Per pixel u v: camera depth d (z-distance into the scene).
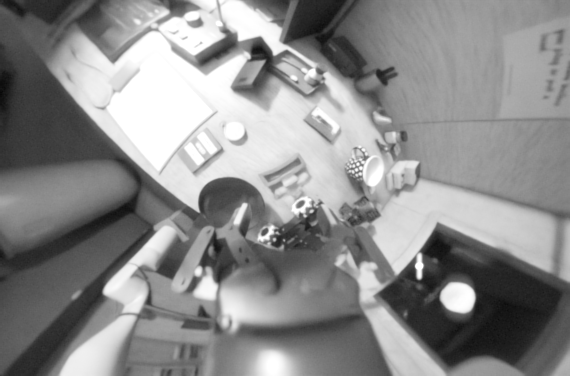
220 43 0.111
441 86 0.119
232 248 0.062
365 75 0.219
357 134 0.333
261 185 0.288
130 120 0.112
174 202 0.803
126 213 0.520
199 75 0.148
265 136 0.256
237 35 0.113
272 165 0.282
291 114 0.256
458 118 0.138
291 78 0.213
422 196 0.403
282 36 0.144
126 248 0.356
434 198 0.346
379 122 0.309
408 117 0.292
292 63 0.196
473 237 0.137
